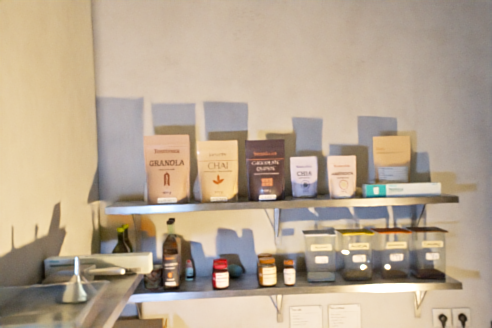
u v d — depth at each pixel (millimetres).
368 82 2535
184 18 2483
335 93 2527
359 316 2542
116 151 2473
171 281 2233
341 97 2529
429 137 2555
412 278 2359
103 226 2474
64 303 1377
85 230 2210
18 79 1536
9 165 1450
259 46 2504
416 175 2553
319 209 2530
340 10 2523
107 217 2475
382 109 2540
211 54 2492
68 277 1544
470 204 2569
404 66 2543
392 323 2556
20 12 1578
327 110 2526
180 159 2267
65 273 1544
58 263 1680
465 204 2568
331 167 2292
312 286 2253
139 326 2365
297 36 2513
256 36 2503
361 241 2543
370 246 2545
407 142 2428
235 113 2502
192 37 2486
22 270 1525
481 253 2575
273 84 2510
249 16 2500
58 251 1849
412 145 2551
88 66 2349
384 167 2395
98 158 2469
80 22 2247
